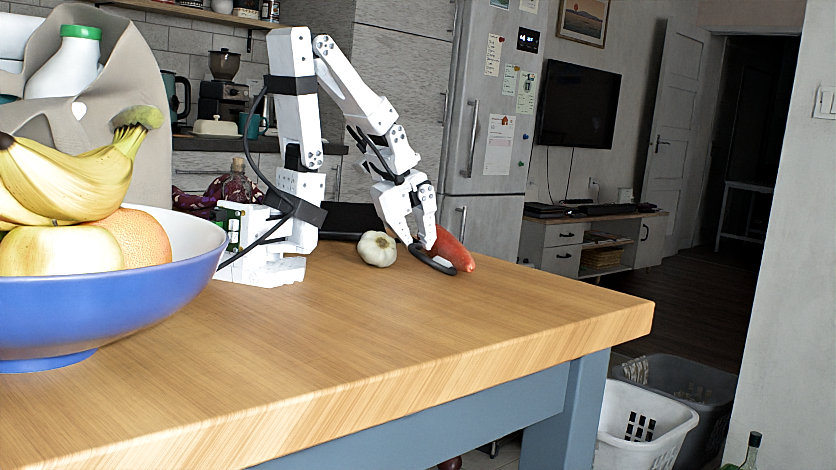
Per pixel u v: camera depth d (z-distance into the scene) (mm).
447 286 788
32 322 372
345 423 492
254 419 435
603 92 5188
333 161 2906
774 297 1975
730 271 6050
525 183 3746
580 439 816
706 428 2274
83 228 423
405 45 3065
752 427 2033
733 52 7002
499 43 3376
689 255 6649
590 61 5179
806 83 1887
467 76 3262
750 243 7833
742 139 6926
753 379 2025
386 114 791
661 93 5678
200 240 555
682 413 2192
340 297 700
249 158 724
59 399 416
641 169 6062
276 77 734
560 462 809
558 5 4771
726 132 7284
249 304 645
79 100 672
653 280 5353
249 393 455
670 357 2686
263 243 731
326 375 499
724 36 6773
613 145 5646
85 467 362
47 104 606
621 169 5812
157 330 552
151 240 493
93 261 418
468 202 3441
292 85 716
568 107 4899
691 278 5577
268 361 513
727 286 5413
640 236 5228
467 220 3462
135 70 665
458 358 570
